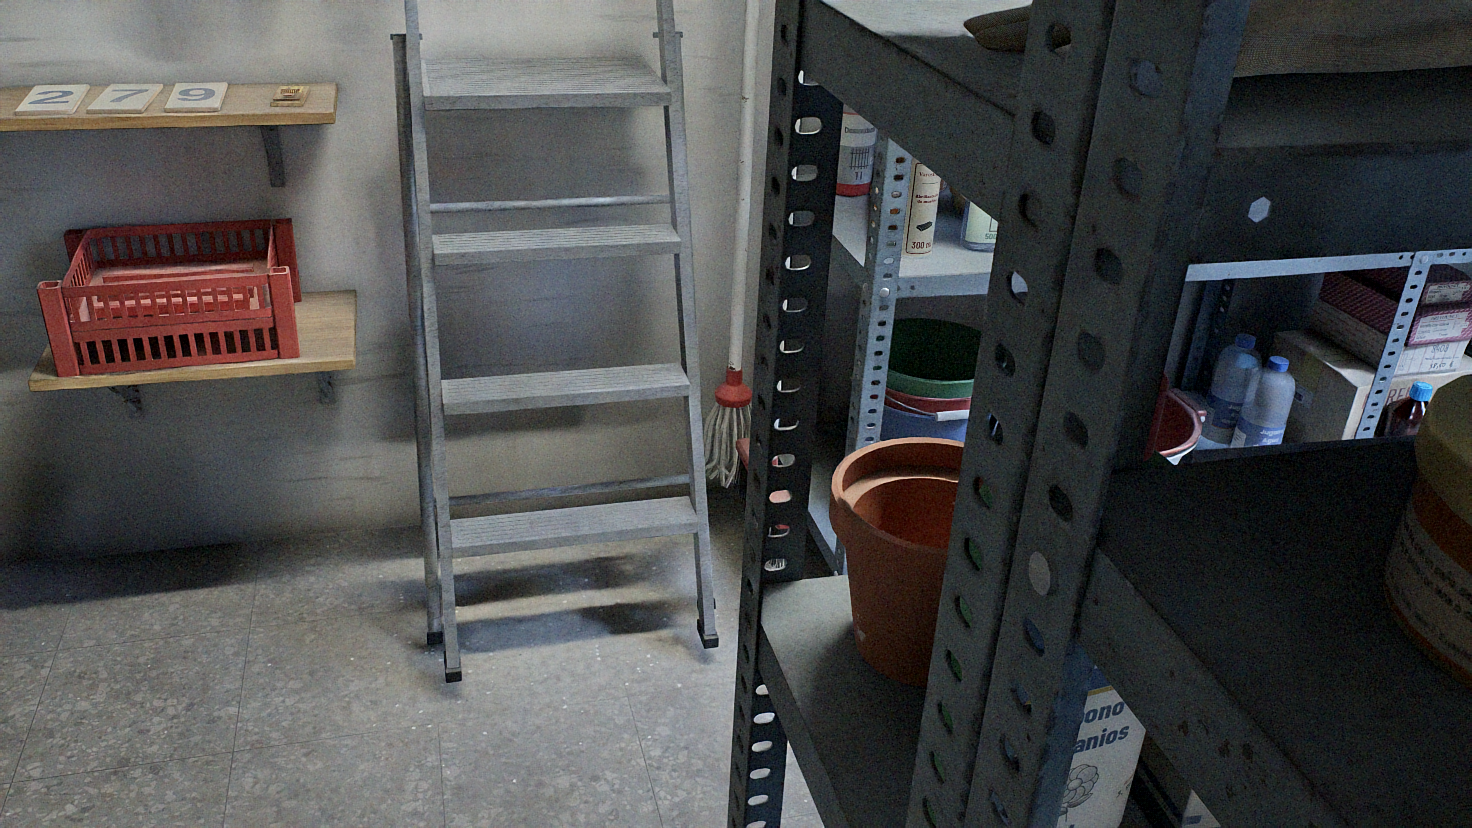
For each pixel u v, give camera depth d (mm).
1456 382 326
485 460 2360
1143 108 306
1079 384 346
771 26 2104
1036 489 376
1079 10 330
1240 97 410
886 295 1803
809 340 687
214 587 2183
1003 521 400
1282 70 425
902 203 1743
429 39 1973
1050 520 369
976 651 428
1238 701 293
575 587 2229
